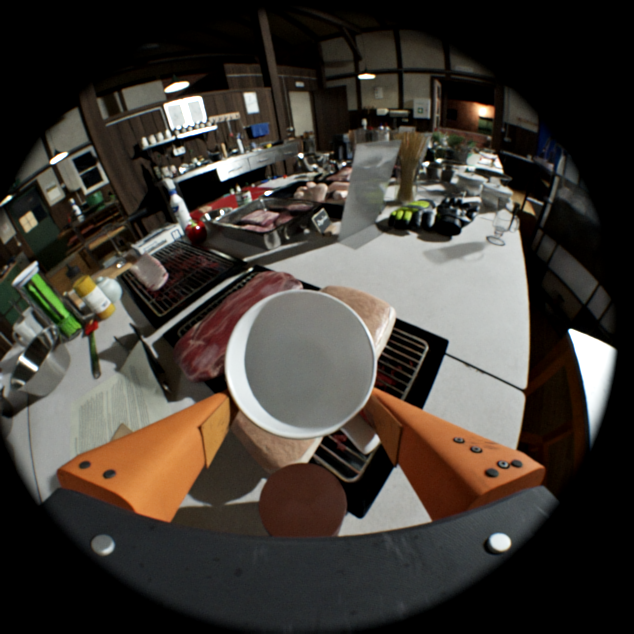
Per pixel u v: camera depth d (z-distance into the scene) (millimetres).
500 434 248
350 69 3707
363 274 551
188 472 78
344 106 4232
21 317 469
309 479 198
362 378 155
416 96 3429
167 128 1859
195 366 356
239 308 426
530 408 815
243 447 303
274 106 2683
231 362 148
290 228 713
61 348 443
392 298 475
